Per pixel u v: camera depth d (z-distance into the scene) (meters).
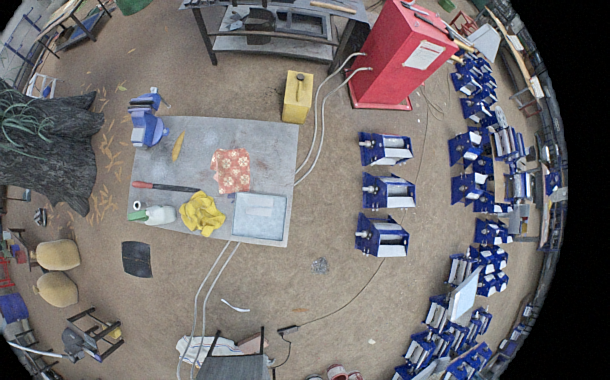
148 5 2.021
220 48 1.605
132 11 1.954
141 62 1.883
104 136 1.794
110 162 1.764
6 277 1.418
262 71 1.829
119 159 1.765
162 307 1.614
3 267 1.452
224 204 0.909
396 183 1.413
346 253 1.651
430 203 1.678
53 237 1.682
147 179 0.926
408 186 1.430
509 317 1.326
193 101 1.807
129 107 0.794
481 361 0.783
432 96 1.799
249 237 0.866
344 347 1.545
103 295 1.618
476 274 1.158
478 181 1.370
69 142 1.459
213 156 0.929
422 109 1.781
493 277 1.296
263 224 0.897
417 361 1.202
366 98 1.630
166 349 1.557
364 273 1.628
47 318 1.529
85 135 1.674
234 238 0.894
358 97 1.675
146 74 1.860
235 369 0.997
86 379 1.397
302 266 1.647
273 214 0.901
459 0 2.188
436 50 0.840
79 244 1.678
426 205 1.677
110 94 1.851
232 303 1.620
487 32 1.055
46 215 1.716
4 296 0.986
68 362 1.423
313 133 1.759
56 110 1.227
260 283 1.637
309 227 1.680
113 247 1.676
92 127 1.696
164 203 0.913
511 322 1.279
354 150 1.740
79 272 1.642
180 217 0.906
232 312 1.610
